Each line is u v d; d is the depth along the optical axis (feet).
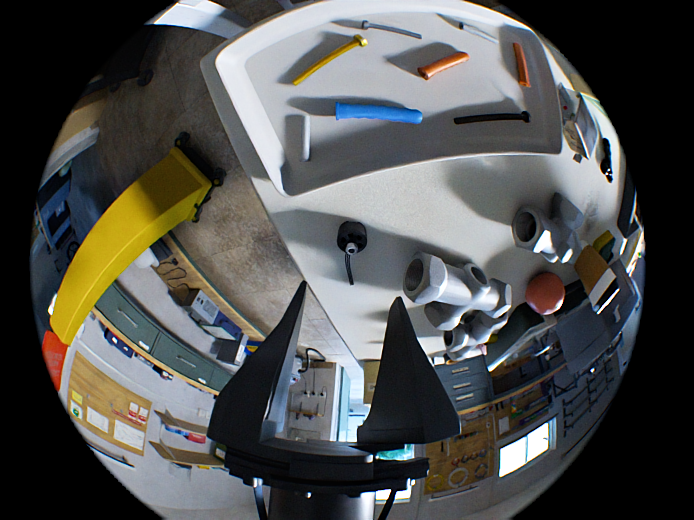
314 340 6.542
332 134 0.330
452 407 0.185
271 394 0.180
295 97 0.274
